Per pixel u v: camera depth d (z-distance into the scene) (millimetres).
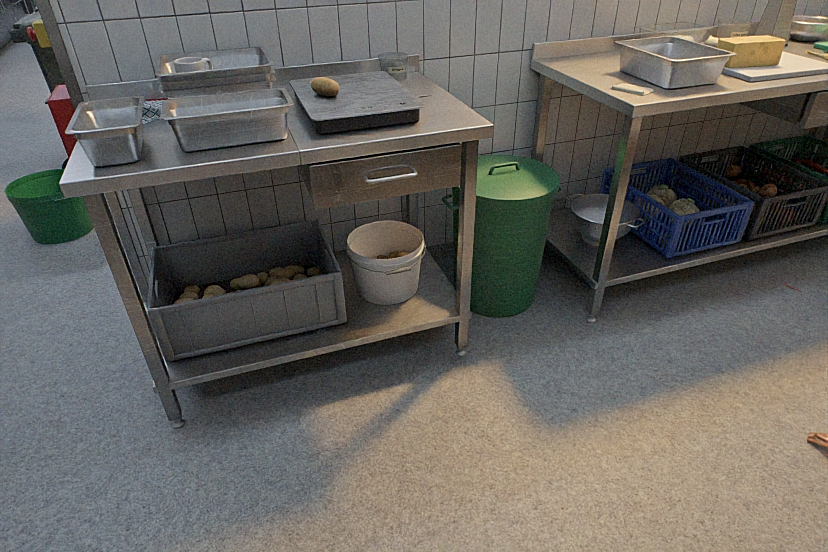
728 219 2404
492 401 1924
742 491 1625
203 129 1415
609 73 2036
